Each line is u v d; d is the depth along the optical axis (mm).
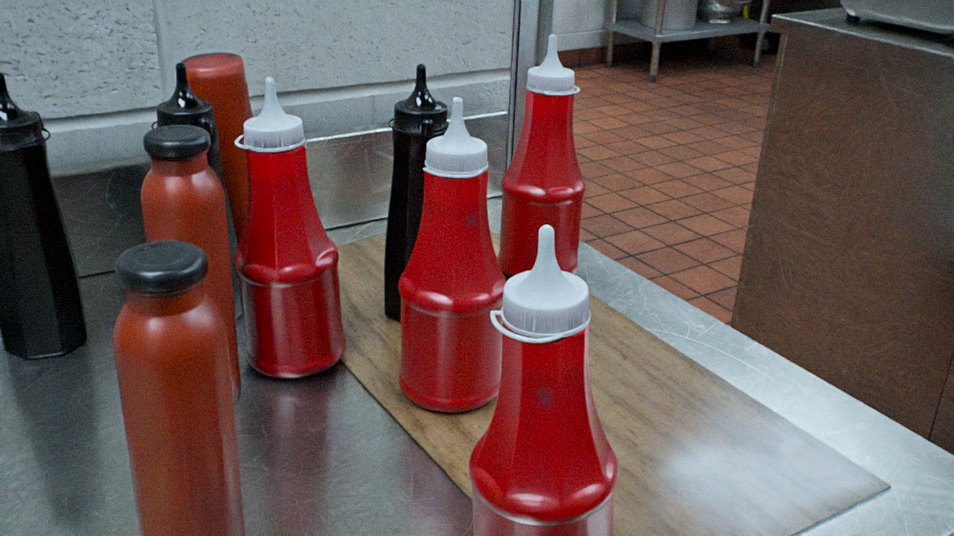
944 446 1858
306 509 585
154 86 864
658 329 809
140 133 874
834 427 686
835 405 713
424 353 658
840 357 2025
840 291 1990
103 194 840
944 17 1759
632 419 681
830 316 2025
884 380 1944
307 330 697
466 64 1034
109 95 846
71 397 686
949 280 1777
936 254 1789
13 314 714
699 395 713
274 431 657
